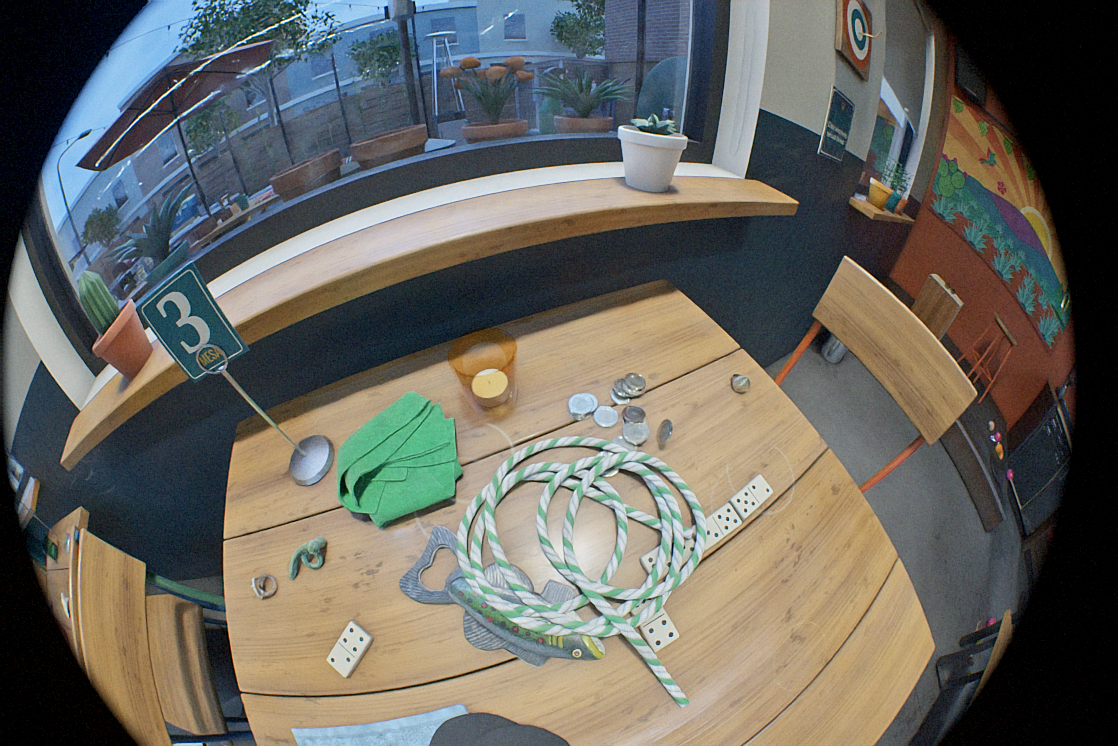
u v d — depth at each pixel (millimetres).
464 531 237
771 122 379
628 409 319
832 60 258
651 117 287
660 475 274
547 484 275
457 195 355
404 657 176
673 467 278
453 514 258
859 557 184
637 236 486
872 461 935
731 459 277
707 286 664
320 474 274
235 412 379
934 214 1010
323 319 366
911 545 628
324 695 149
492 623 189
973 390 180
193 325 140
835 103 349
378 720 136
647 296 448
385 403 338
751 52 281
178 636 247
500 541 243
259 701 114
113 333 135
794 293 913
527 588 208
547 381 350
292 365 386
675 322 409
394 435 280
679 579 193
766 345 1122
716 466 274
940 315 871
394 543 239
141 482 316
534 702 157
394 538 242
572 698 158
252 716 98
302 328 358
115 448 238
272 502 254
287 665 150
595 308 431
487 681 168
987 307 701
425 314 437
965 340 1028
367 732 124
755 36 255
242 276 286
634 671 168
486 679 169
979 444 598
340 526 245
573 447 297
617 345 383
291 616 183
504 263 432
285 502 256
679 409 319
